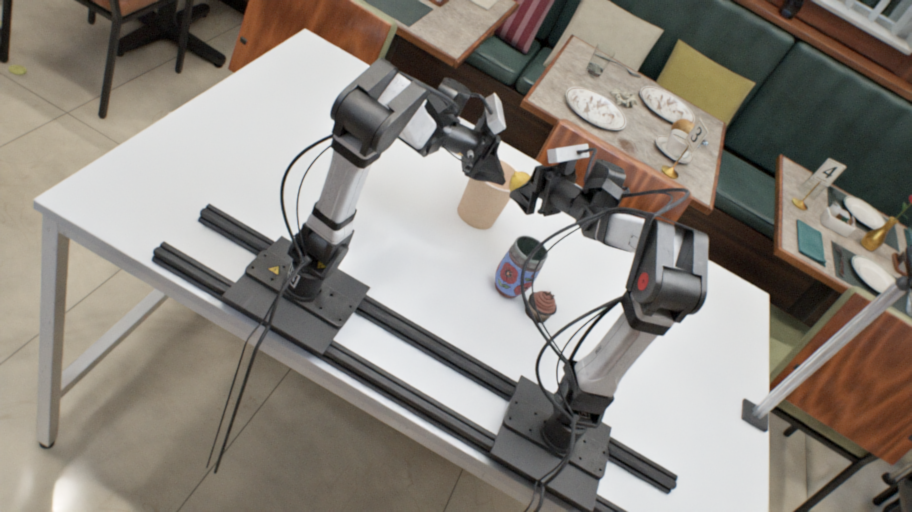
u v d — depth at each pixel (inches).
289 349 50.24
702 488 55.90
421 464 86.06
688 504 54.26
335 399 87.71
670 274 41.92
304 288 50.32
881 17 126.00
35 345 78.00
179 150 59.51
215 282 50.15
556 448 50.26
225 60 123.95
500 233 68.27
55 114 102.40
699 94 124.89
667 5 125.44
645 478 53.91
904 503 103.54
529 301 61.06
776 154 132.95
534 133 128.89
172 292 51.72
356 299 53.70
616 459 53.94
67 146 99.16
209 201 56.87
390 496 81.69
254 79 70.17
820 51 122.19
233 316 50.33
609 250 73.19
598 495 50.12
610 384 47.24
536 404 53.35
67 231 51.93
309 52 77.24
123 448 74.05
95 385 77.49
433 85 130.76
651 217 42.72
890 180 128.07
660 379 62.71
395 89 44.52
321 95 72.62
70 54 112.32
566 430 49.22
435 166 71.70
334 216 46.86
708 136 107.82
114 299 85.56
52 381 64.06
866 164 127.89
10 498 66.99
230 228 54.17
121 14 96.57
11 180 91.69
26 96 102.66
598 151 81.76
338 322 51.02
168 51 122.27
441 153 73.66
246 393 83.69
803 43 121.76
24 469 69.14
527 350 58.95
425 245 63.03
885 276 97.11
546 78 100.44
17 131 97.60
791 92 125.97
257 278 51.02
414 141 49.91
